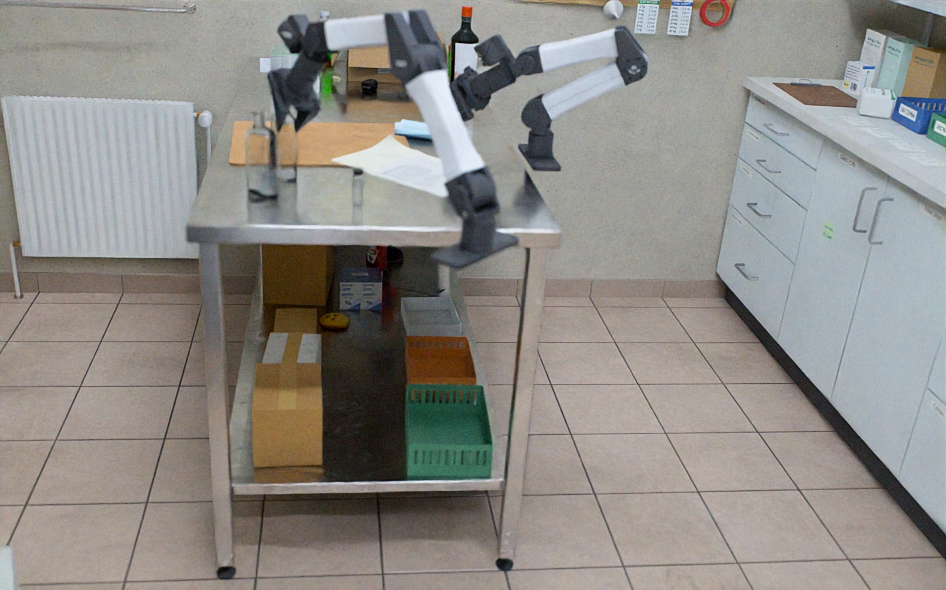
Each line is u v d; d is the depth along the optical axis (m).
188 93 3.359
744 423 3.080
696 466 2.844
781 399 3.235
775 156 3.372
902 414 2.615
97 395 2.983
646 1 3.368
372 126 2.593
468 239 1.814
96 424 2.840
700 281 3.910
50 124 3.285
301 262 3.036
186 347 3.294
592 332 3.597
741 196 3.648
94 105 3.272
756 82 3.472
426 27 1.807
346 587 2.290
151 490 2.576
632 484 2.741
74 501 2.514
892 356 2.663
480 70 3.445
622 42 2.234
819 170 3.068
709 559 2.468
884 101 3.050
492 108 3.510
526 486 2.700
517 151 3.591
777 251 3.352
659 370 3.364
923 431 2.522
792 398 3.246
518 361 2.131
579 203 3.711
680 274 3.896
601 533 2.534
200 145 3.442
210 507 2.527
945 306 2.436
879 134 2.889
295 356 2.565
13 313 3.436
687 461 2.865
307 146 2.389
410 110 2.790
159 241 3.507
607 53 2.267
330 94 2.901
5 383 3.011
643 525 2.576
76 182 3.378
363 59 3.024
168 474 2.644
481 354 3.385
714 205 3.782
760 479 2.805
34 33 3.215
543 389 3.193
